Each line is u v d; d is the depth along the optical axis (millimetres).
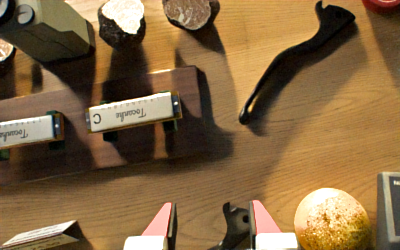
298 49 519
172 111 488
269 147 520
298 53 519
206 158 528
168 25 558
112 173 539
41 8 460
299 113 521
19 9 454
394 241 434
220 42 546
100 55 563
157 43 556
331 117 516
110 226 530
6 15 450
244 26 545
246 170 520
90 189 540
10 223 547
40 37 485
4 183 542
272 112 525
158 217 233
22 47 498
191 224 519
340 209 468
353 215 466
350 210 467
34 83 569
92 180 541
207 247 513
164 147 524
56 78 567
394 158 501
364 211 477
